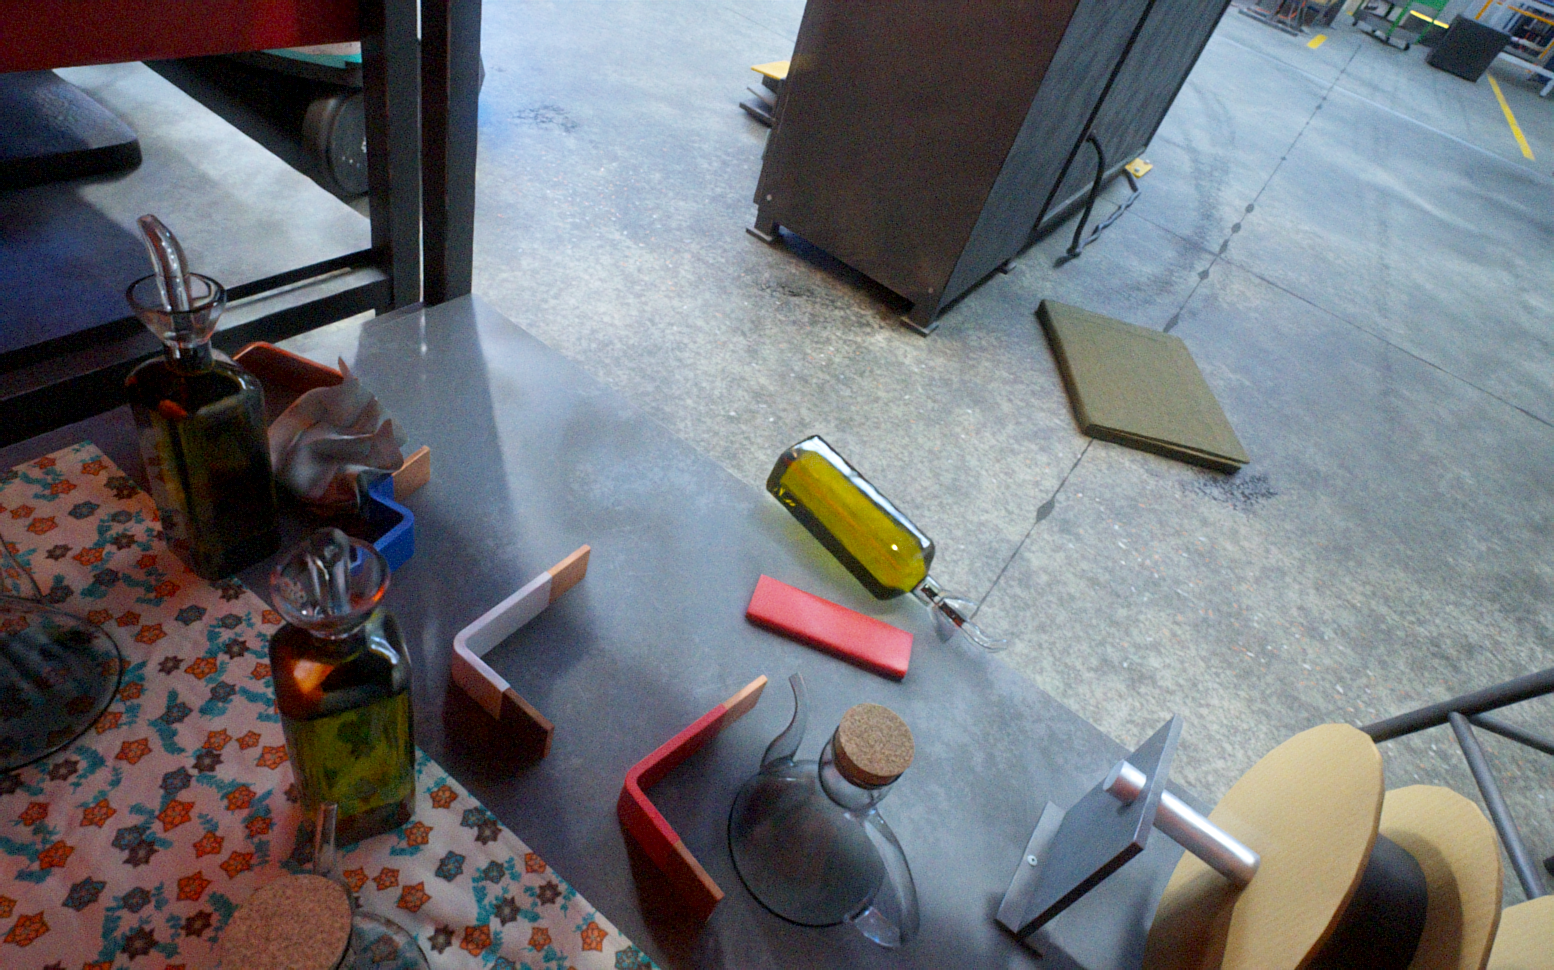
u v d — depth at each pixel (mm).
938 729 722
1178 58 2244
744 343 1434
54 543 630
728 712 642
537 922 533
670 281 1514
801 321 1535
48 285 820
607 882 562
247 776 550
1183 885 614
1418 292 2673
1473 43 7728
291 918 368
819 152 1564
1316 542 1464
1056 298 1904
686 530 811
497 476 796
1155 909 655
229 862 512
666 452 883
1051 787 710
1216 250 2440
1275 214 2877
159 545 651
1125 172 2730
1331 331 2218
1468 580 1508
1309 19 8036
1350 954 467
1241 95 4285
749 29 2787
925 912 605
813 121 1542
